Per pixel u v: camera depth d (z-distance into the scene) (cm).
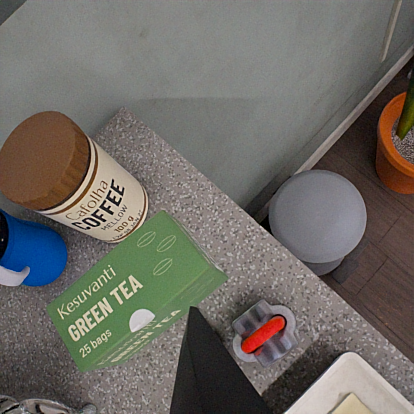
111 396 31.3
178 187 36.3
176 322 32.1
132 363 31.8
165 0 36.7
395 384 25.8
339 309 28.9
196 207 35.2
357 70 97.3
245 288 31.5
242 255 32.5
